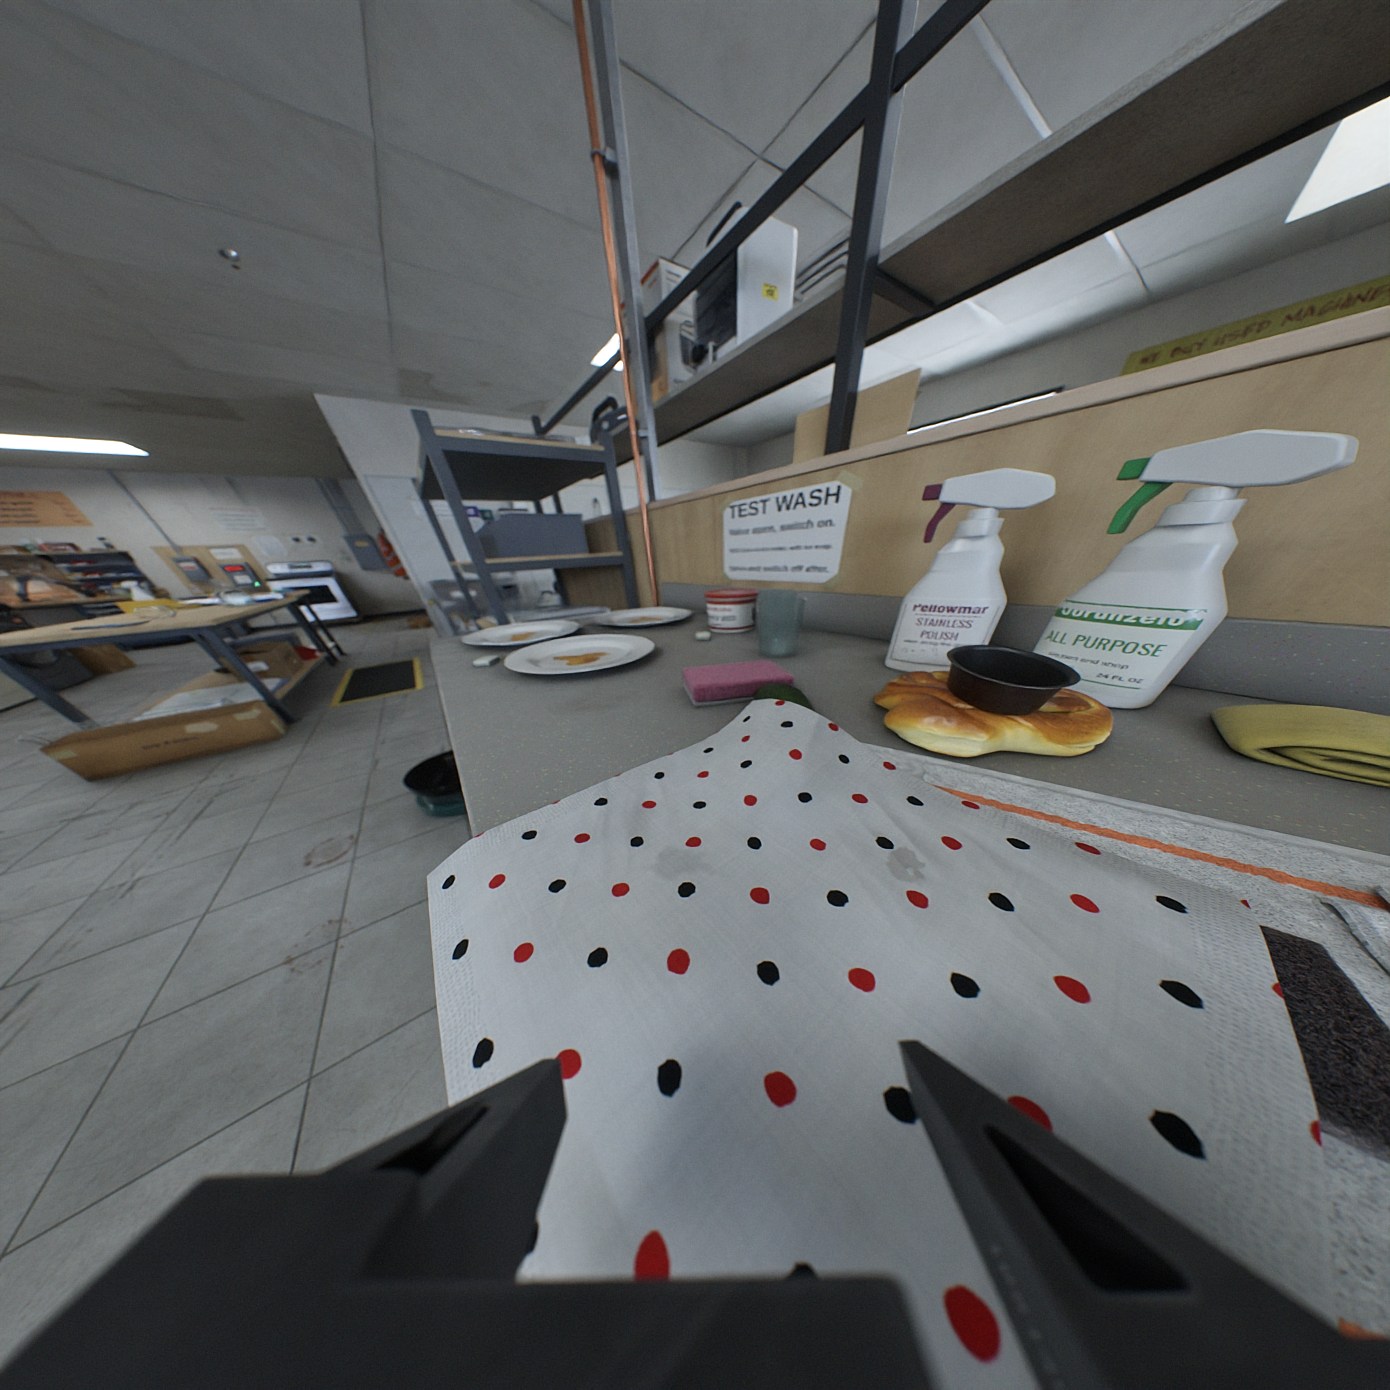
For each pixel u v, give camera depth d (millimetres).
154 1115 623
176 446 3899
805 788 212
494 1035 126
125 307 1892
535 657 566
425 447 781
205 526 5174
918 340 2654
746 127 1243
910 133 1291
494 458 882
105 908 1026
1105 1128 95
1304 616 302
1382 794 207
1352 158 1111
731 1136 98
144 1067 685
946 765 253
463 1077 119
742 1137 98
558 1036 121
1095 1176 52
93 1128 612
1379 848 174
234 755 1862
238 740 1918
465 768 287
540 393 3152
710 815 216
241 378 2634
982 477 322
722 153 1321
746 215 572
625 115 1189
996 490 322
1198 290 2246
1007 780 234
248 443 3933
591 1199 91
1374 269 1870
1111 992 118
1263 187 1583
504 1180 58
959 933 139
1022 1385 68
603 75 598
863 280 489
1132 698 309
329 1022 737
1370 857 168
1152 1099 98
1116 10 1012
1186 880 157
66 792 1616
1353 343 247
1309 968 124
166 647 4986
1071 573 399
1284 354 265
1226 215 1718
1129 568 290
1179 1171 88
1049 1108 99
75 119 1118
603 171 644
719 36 1018
